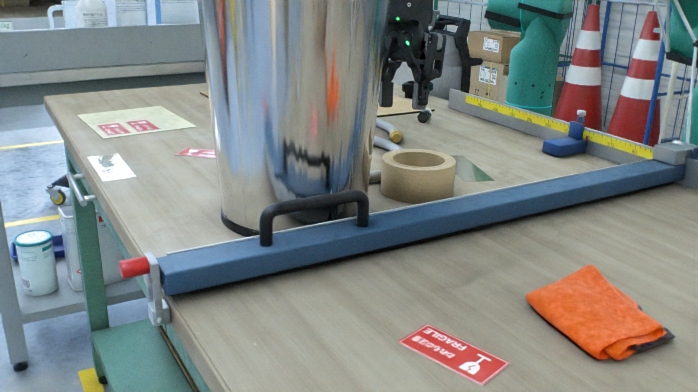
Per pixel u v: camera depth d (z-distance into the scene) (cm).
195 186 96.0
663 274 72.4
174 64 173.4
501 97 390.7
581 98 333.9
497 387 52.5
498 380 53.4
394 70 96.0
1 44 151.0
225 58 71.3
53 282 189.0
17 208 298.1
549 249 78.2
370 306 64.4
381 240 74.3
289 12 66.8
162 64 171.8
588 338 56.8
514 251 77.4
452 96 149.8
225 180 79.1
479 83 408.1
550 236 81.9
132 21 169.9
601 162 113.2
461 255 76.0
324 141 73.6
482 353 56.9
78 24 165.4
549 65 166.3
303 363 55.0
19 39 152.6
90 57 162.1
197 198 91.4
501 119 136.9
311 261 70.2
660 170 98.1
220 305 63.7
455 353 56.8
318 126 72.6
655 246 79.7
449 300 65.9
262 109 71.6
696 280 71.2
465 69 307.9
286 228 77.3
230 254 66.5
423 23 89.3
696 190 100.4
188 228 81.3
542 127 127.2
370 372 54.1
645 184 97.2
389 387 52.2
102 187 94.6
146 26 166.6
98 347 163.6
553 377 53.9
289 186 75.0
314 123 72.3
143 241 77.3
